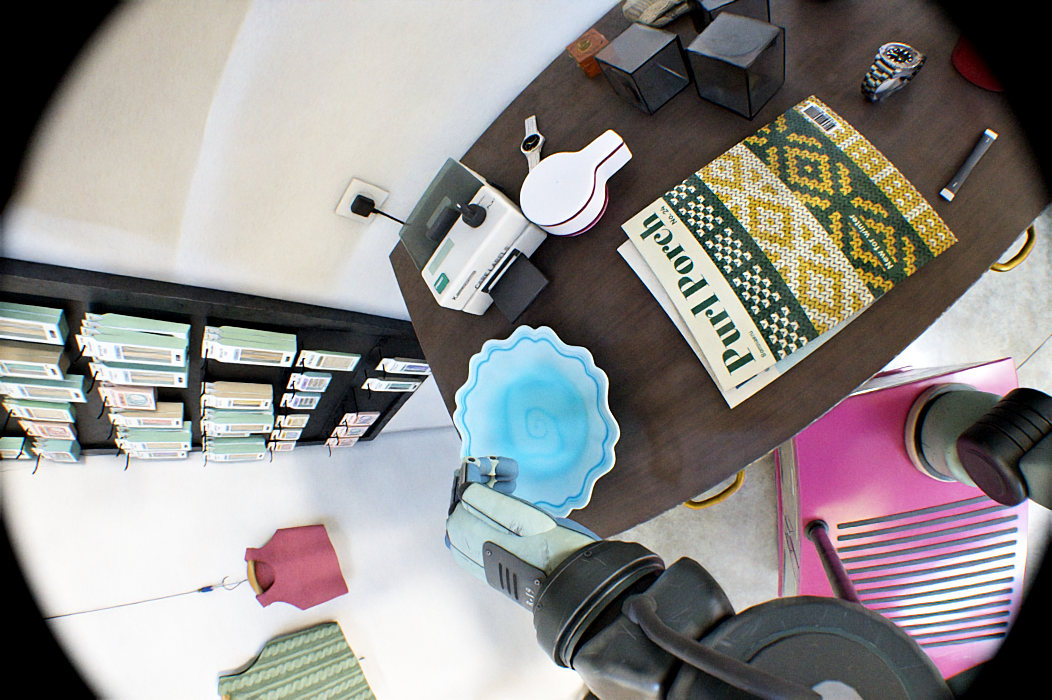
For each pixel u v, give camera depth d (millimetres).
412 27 325
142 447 535
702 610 78
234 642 539
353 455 1308
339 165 469
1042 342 373
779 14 215
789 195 234
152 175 273
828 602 57
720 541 1079
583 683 1207
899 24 132
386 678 767
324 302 713
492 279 412
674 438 308
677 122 310
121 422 466
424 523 1345
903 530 356
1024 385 418
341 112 392
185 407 638
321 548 892
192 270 436
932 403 334
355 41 307
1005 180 103
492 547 145
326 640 701
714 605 78
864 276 195
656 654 70
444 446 1740
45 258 209
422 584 1133
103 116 169
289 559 786
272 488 950
